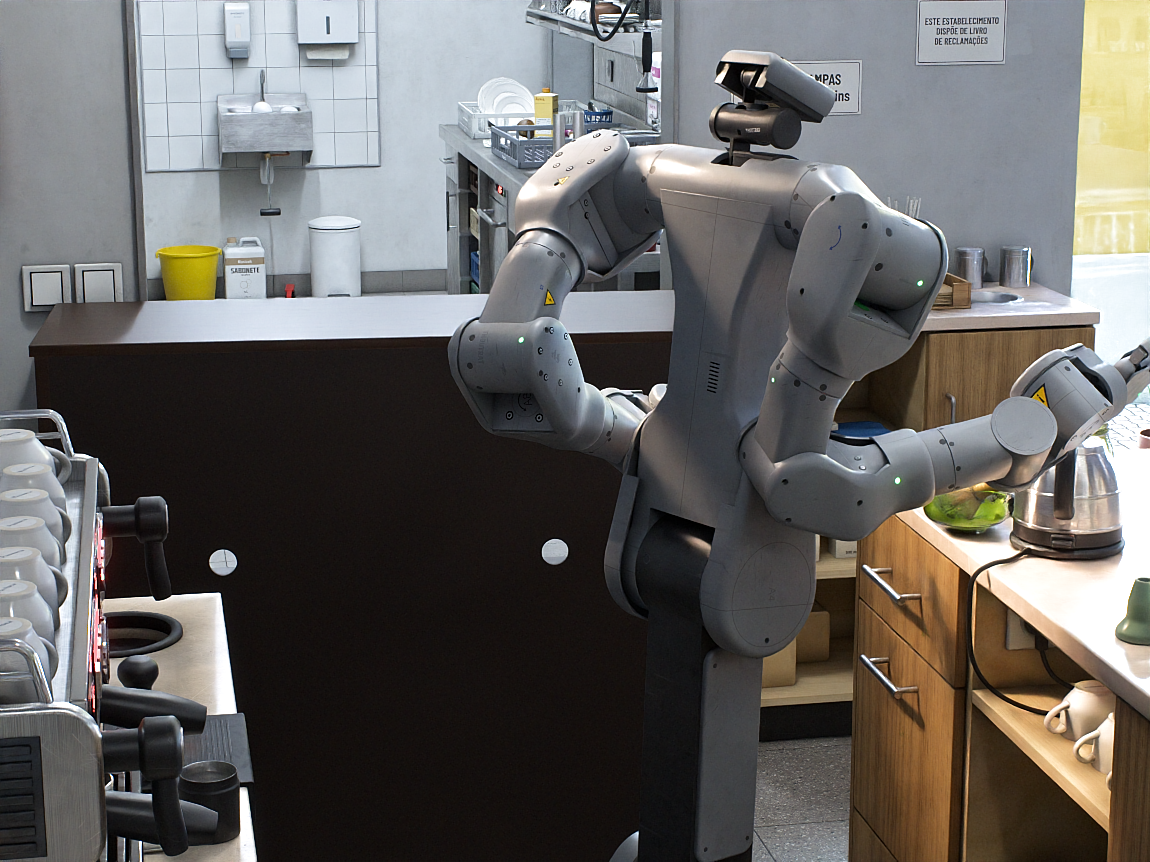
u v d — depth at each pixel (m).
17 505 1.803
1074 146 5.218
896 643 3.312
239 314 3.905
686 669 2.708
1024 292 5.114
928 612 3.168
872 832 3.467
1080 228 8.148
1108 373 2.694
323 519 3.761
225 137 10.033
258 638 3.796
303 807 3.873
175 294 10.242
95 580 1.745
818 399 2.495
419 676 3.840
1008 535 3.072
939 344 4.835
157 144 10.330
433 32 10.453
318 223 10.317
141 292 4.058
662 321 3.828
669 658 2.730
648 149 2.759
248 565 3.766
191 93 10.307
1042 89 5.173
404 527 3.778
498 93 9.188
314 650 3.811
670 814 2.757
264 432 3.717
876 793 3.438
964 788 3.110
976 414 4.887
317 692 3.828
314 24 10.229
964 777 3.108
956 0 5.086
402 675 3.837
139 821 1.691
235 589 3.773
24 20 3.927
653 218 2.747
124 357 3.665
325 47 10.314
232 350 3.681
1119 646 2.621
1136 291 8.227
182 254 10.168
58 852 1.466
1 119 3.958
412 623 3.817
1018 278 5.163
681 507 2.695
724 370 2.630
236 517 3.745
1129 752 2.529
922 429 4.892
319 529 3.764
